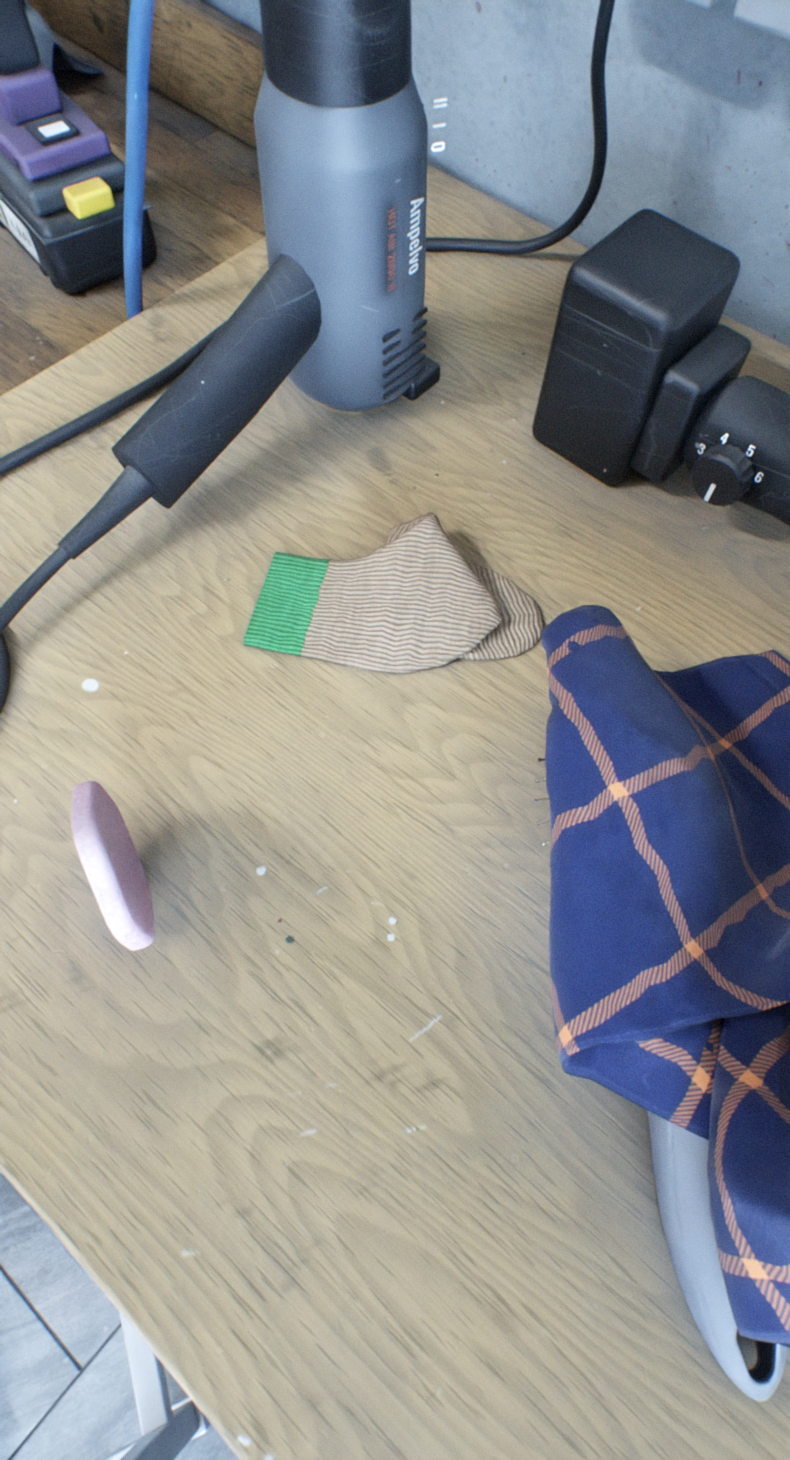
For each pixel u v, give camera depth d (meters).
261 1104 0.303
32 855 0.345
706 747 0.321
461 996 0.323
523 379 0.492
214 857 0.347
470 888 0.344
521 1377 0.269
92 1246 0.282
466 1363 0.270
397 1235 0.286
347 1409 0.264
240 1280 0.279
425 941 0.333
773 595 0.421
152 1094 0.304
